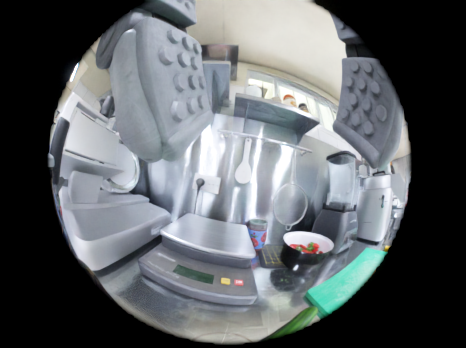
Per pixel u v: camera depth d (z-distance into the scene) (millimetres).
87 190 89
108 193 240
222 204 486
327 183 506
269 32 367
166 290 80
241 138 554
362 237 154
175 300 63
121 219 161
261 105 450
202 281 117
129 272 71
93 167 101
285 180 511
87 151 80
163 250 178
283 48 481
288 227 458
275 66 701
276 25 278
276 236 449
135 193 482
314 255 154
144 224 207
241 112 537
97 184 121
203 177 476
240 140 551
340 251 168
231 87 647
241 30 402
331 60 338
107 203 163
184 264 156
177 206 478
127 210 222
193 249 192
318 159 537
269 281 152
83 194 75
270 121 555
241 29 392
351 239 168
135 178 423
